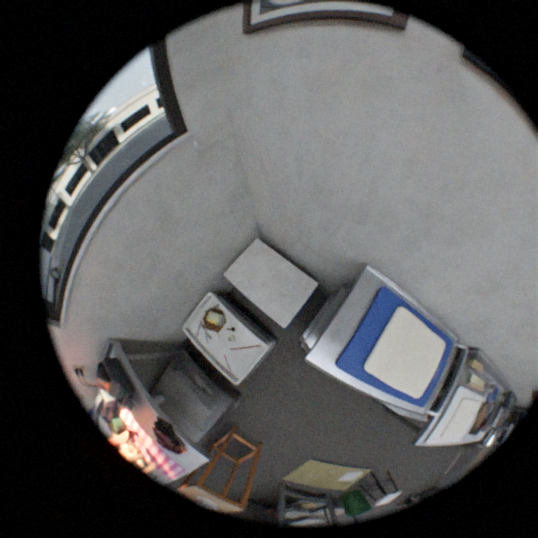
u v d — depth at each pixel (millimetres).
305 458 684
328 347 498
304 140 358
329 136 310
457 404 347
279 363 1113
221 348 880
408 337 486
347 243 630
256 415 885
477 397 327
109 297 281
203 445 257
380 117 203
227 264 1067
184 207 508
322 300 1352
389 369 436
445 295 437
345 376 458
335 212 532
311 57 134
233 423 808
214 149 453
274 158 483
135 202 289
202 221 647
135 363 472
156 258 491
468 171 159
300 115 292
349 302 567
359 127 249
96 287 208
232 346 897
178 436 200
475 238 234
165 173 341
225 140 462
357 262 690
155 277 524
